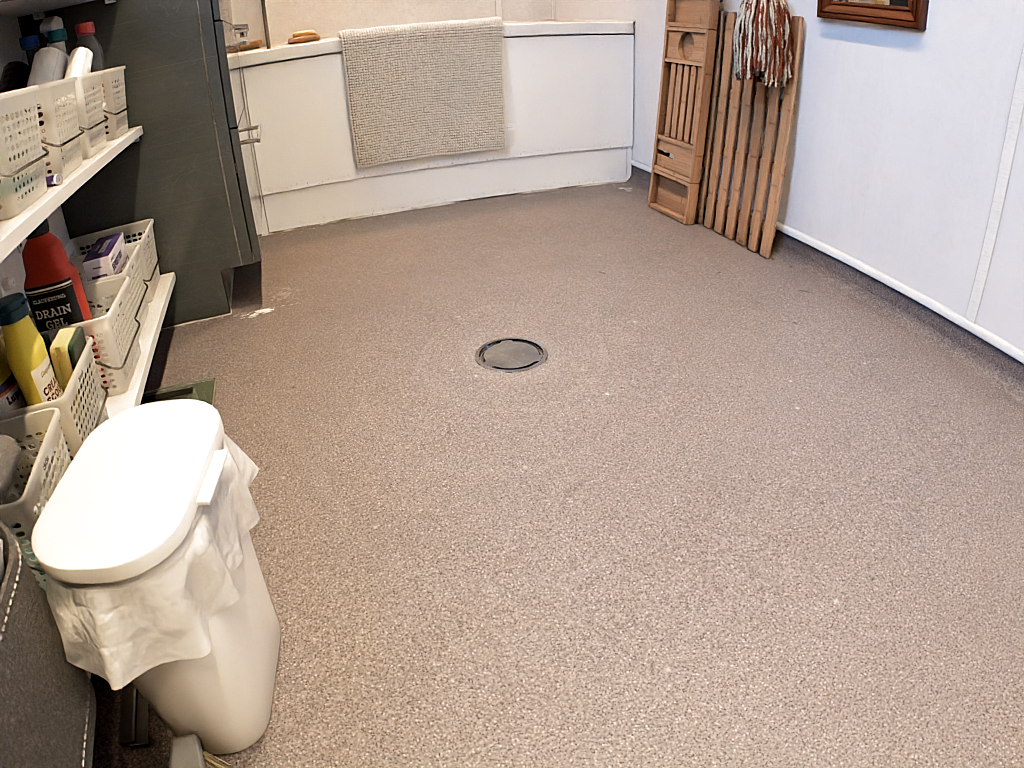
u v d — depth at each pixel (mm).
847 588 718
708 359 1205
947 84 1029
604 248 1727
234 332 1401
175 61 1172
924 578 713
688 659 659
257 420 1096
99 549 421
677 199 1920
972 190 1049
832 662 632
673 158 1874
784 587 732
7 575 379
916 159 1160
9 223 572
